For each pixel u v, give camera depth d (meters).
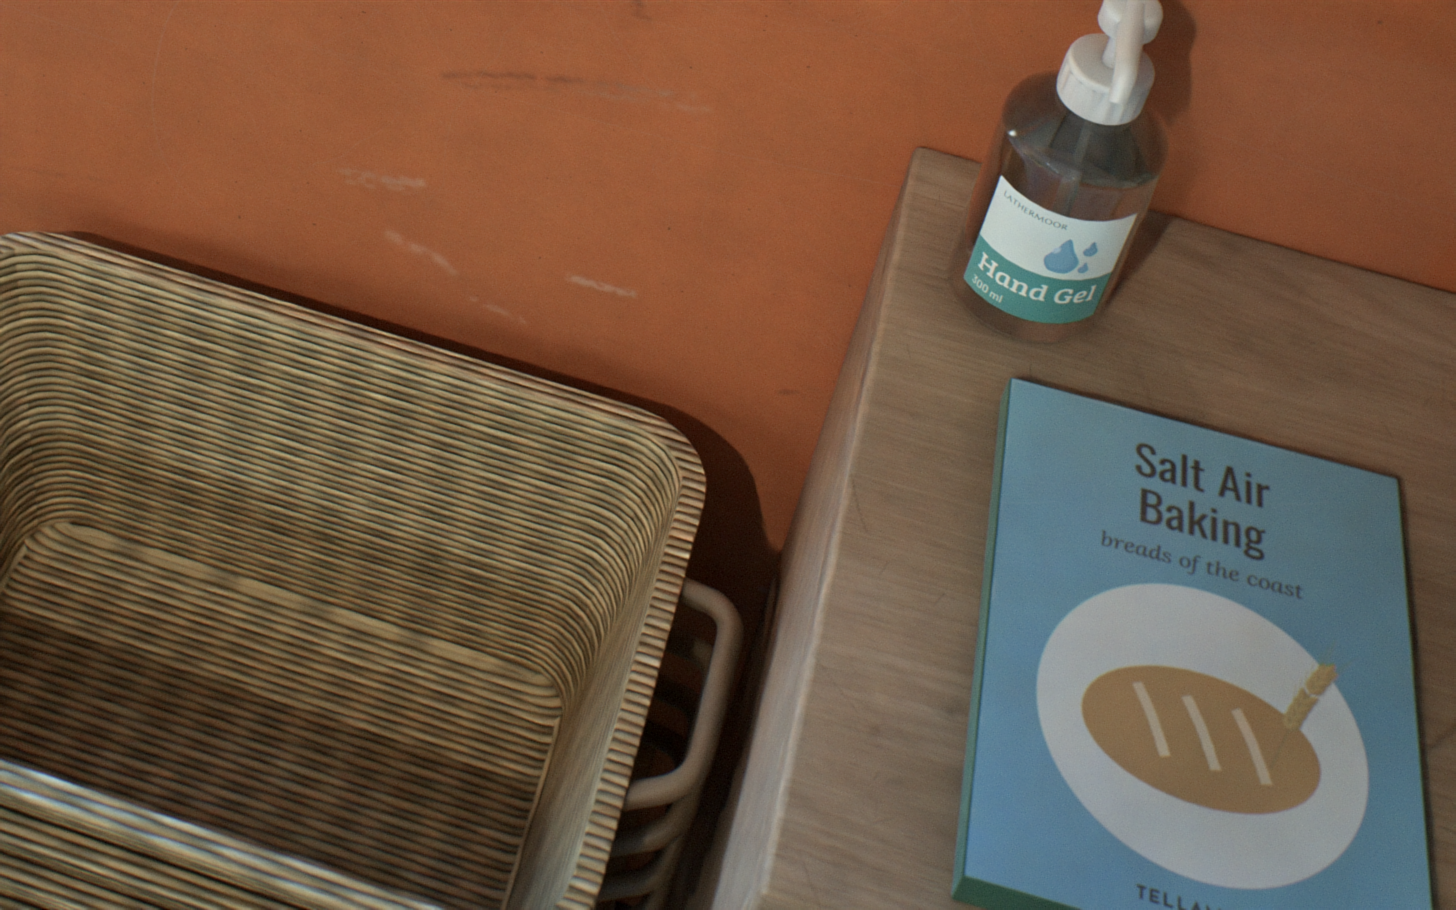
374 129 1.036
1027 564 0.764
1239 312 0.886
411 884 1.066
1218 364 0.864
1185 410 0.844
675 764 1.055
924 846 0.694
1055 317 0.846
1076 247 0.818
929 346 0.854
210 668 1.143
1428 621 0.781
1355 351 0.877
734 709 1.187
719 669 0.948
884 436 0.818
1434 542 0.809
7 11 1.057
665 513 1.043
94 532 1.194
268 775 1.101
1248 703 0.731
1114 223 0.812
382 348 1.070
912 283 0.879
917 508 0.794
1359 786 0.712
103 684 1.129
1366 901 0.681
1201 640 0.748
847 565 0.772
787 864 0.684
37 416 1.151
